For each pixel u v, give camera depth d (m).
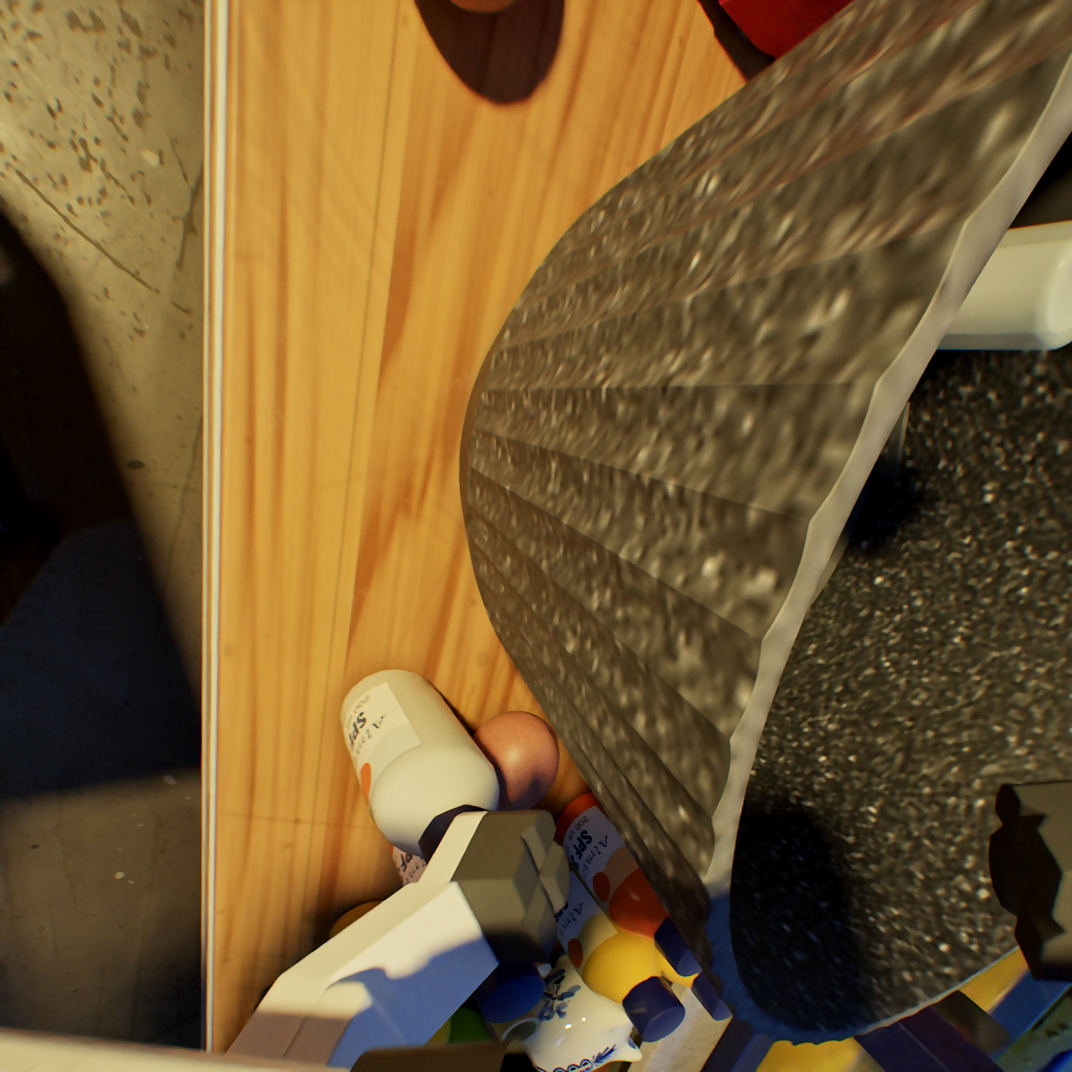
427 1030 0.083
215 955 0.395
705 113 0.272
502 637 0.253
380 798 0.267
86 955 1.184
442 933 0.081
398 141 0.232
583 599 0.138
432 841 0.247
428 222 0.249
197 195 0.725
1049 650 0.285
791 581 0.079
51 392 0.757
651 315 0.118
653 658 0.110
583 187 0.266
